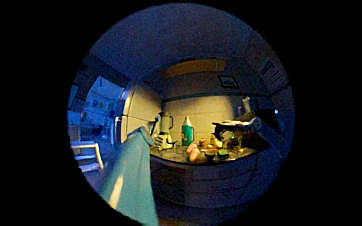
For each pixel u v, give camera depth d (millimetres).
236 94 646
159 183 450
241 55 531
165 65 1408
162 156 355
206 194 162
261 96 399
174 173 511
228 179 162
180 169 535
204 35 436
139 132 147
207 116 760
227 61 775
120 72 1062
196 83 913
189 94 907
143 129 173
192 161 276
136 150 80
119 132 341
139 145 102
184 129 628
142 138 139
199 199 152
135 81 460
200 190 195
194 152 335
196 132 766
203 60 654
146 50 775
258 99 439
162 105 1031
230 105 667
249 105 323
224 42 442
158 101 905
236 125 224
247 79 560
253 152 137
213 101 767
